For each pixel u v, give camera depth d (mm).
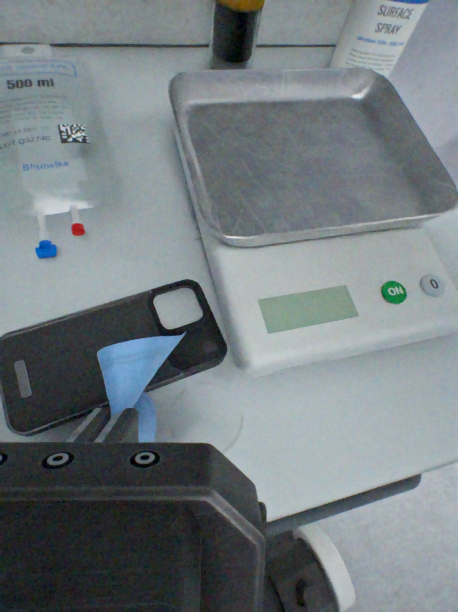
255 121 387
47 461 106
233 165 356
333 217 346
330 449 305
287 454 299
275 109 400
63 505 93
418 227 369
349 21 456
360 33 453
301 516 348
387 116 409
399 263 345
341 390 329
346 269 334
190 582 79
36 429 269
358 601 1027
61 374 288
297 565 865
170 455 111
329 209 349
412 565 1084
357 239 350
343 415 319
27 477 99
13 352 290
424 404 334
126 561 78
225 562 100
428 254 355
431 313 327
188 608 73
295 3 493
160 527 87
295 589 838
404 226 349
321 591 843
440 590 1068
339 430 313
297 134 388
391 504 1146
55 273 337
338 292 321
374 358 347
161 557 79
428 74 655
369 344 315
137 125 431
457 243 424
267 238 297
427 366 351
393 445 314
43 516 89
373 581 1052
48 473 101
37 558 78
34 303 322
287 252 332
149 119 438
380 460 307
